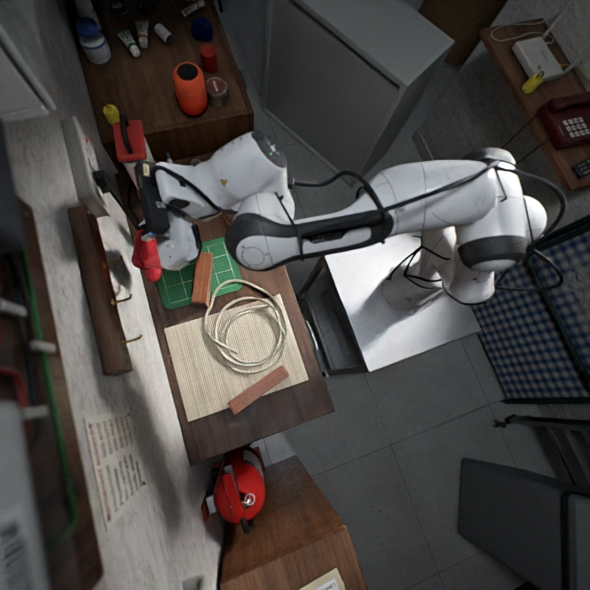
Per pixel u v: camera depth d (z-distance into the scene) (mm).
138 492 526
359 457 1749
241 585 800
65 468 310
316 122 1945
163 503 628
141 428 631
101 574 327
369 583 1617
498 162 532
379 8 1480
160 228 566
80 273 563
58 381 354
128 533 457
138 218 1074
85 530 323
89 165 701
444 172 518
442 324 1237
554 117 1177
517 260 578
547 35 1321
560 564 1173
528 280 1606
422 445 1797
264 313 1031
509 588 1676
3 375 275
